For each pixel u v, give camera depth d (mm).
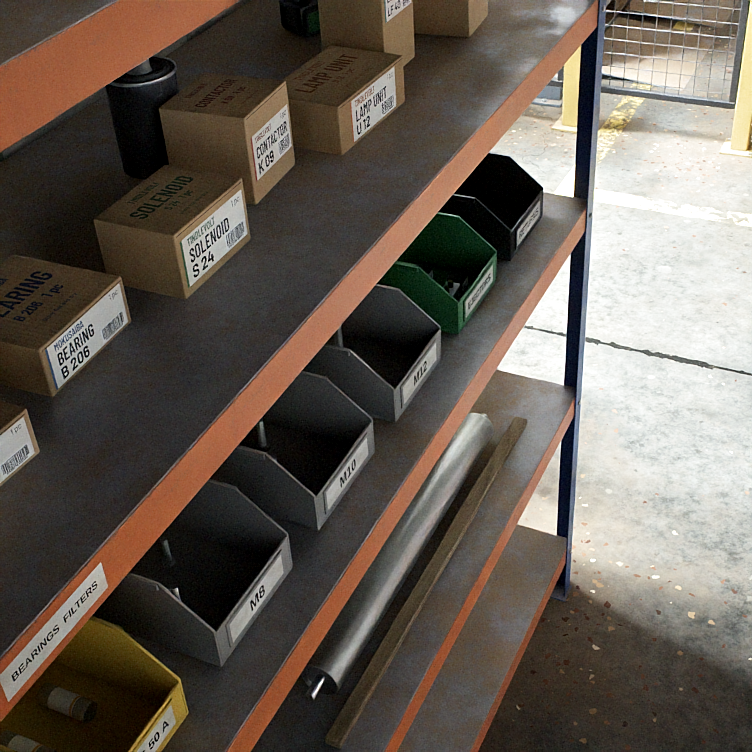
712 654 2305
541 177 3984
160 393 955
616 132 4236
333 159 1288
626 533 2589
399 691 1608
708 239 3592
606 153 4104
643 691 2243
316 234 1155
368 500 1345
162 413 934
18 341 940
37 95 654
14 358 948
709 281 3400
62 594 783
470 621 2216
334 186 1236
